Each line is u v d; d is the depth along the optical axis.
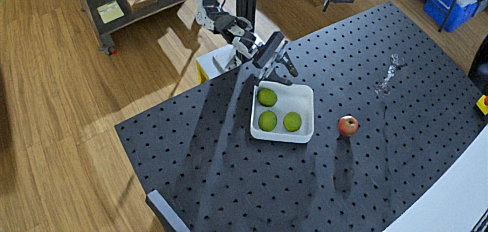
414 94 1.212
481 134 0.994
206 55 1.737
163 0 2.323
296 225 0.960
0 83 2.270
